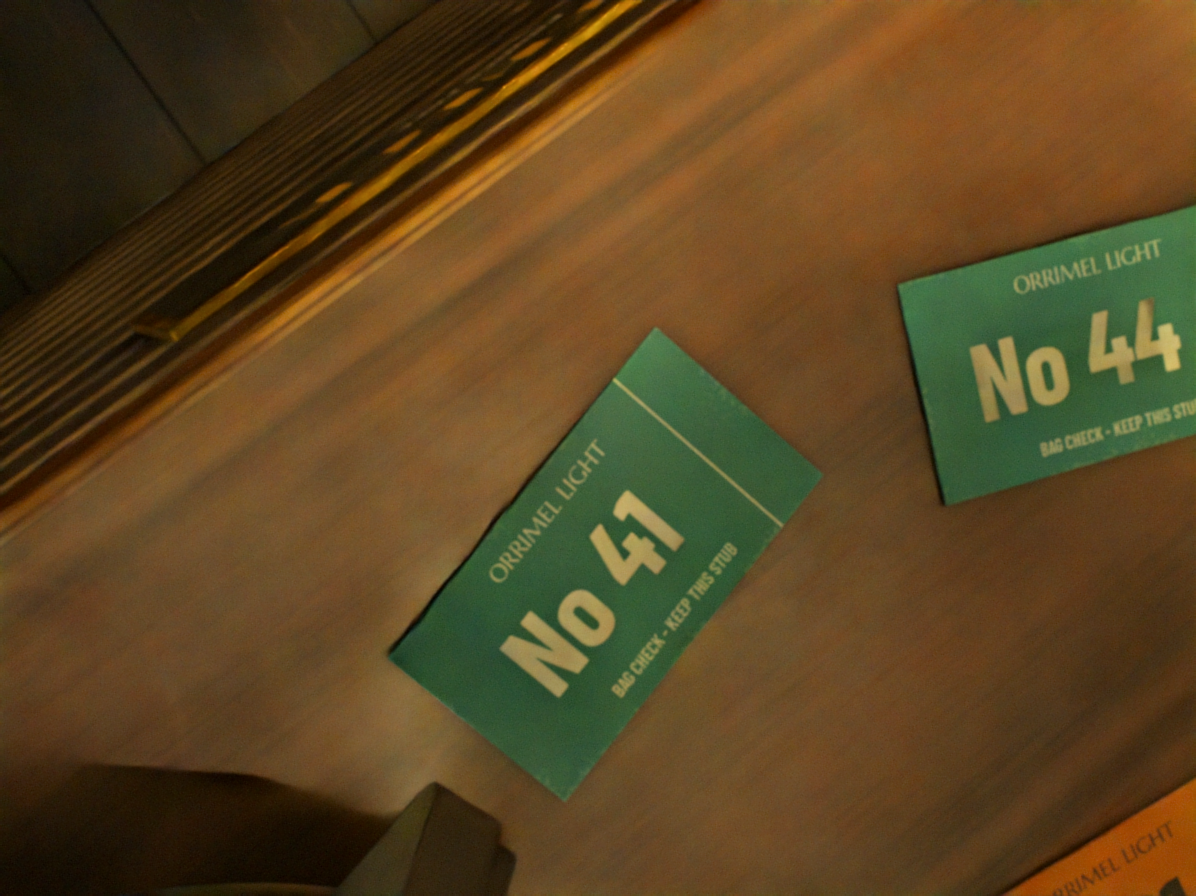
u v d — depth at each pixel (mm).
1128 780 602
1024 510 590
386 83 1076
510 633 558
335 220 686
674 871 574
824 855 583
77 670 537
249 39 1454
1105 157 590
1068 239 587
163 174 1446
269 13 1456
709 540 569
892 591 583
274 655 547
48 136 1428
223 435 542
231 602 544
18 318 1207
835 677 581
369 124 924
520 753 560
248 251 726
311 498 547
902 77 576
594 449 561
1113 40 589
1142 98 592
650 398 563
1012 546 590
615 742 568
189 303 699
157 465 538
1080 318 589
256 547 545
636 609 565
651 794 571
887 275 578
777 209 570
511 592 558
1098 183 590
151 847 543
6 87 1421
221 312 675
